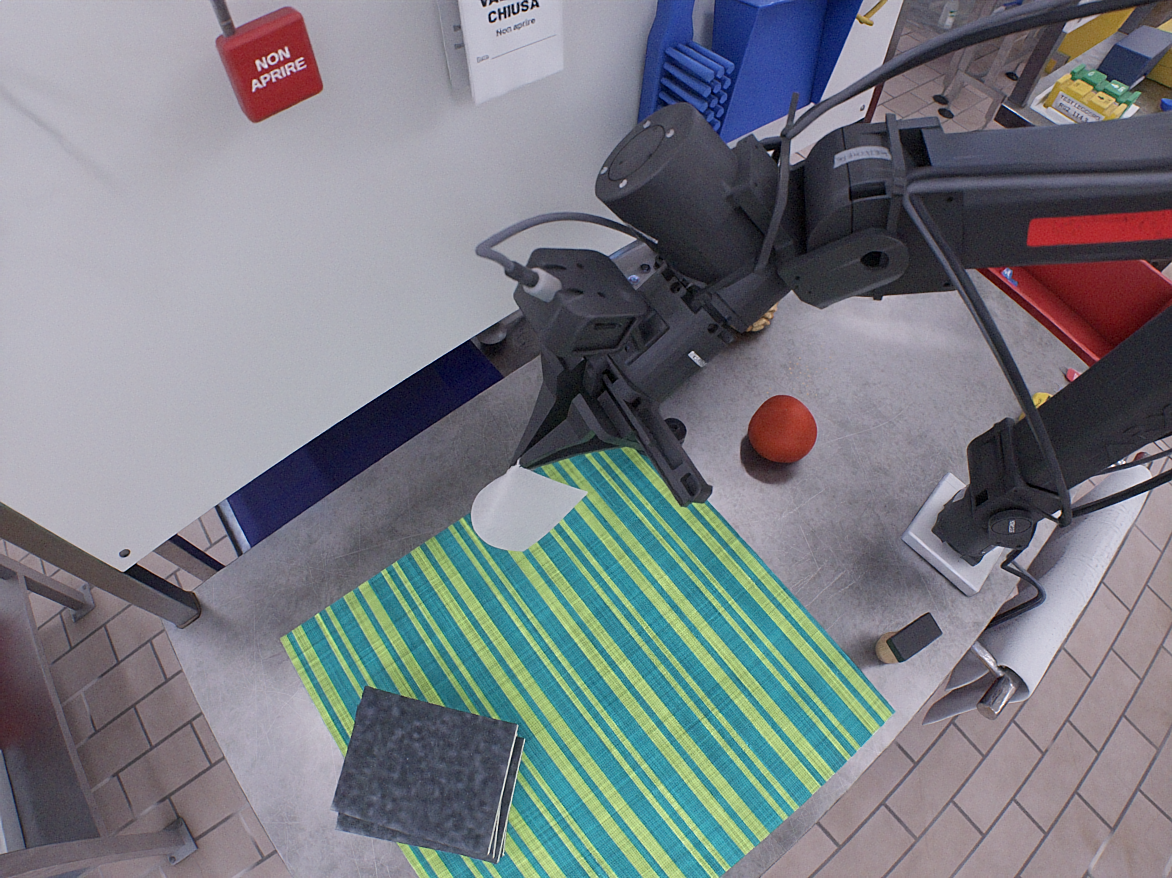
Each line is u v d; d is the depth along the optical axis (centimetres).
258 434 42.8
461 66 30.5
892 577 53.0
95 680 132.2
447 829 39.8
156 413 35.1
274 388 40.9
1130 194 19.5
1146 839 108.0
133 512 39.0
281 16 21.4
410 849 43.1
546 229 47.9
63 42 18.7
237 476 44.2
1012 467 40.0
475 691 49.3
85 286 26.4
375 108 31.0
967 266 25.4
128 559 41.5
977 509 43.1
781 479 58.1
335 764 46.4
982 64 271.8
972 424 60.5
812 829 116.4
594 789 45.4
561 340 26.6
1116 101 87.1
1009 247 23.7
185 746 125.7
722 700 48.4
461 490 58.3
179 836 113.9
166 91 22.9
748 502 57.1
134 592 44.3
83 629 138.7
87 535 37.1
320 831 43.7
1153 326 29.0
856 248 25.1
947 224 23.4
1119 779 114.3
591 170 46.1
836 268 26.4
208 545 150.7
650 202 26.5
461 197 40.0
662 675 49.6
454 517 57.0
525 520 44.0
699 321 31.2
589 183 47.1
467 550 55.2
